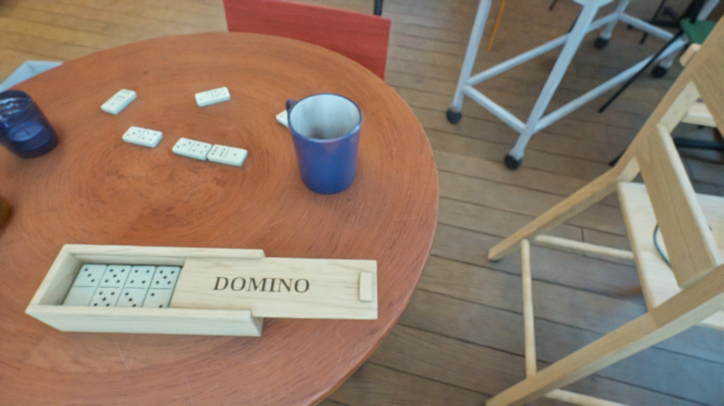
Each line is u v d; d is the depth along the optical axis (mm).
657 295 615
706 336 1124
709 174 1541
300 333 355
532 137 1651
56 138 507
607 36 2057
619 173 765
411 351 1074
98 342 345
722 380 1048
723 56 522
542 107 1270
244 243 414
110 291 345
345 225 433
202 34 683
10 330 349
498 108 1447
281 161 492
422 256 411
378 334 357
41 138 482
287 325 360
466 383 1025
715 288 479
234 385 326
